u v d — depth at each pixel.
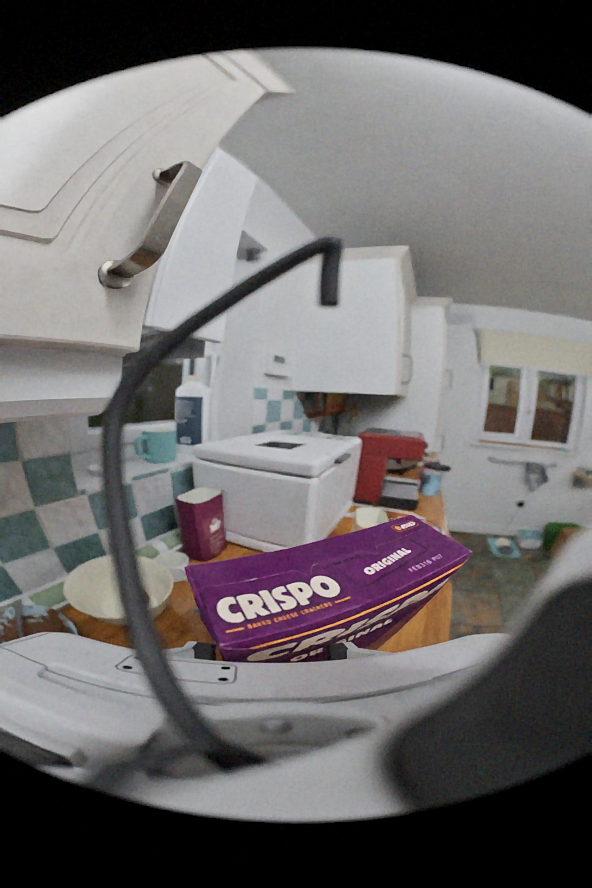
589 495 1.491
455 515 2.026
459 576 1.360
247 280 0.053
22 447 0.286
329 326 0.975
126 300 0.128
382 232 0.901
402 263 0.852
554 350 1.446
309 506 0.464
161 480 0.558
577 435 1.564
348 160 0.396
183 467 0.616
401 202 0.627
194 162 0.097
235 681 0.051
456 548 0.147
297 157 0.393
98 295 0.110
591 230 0.371
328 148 0.335
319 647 0.123
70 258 0.085
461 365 1.831
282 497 0.480
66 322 0.101
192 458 0.663
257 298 0.779
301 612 0.097
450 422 1.945
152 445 0.576
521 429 1.783
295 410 1.126
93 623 0.240
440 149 0.251
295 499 0.470
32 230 0.056
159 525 0.557
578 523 1.541
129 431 0.606
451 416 1.935
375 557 0.141
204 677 0.052
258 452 0.503
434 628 0.286
